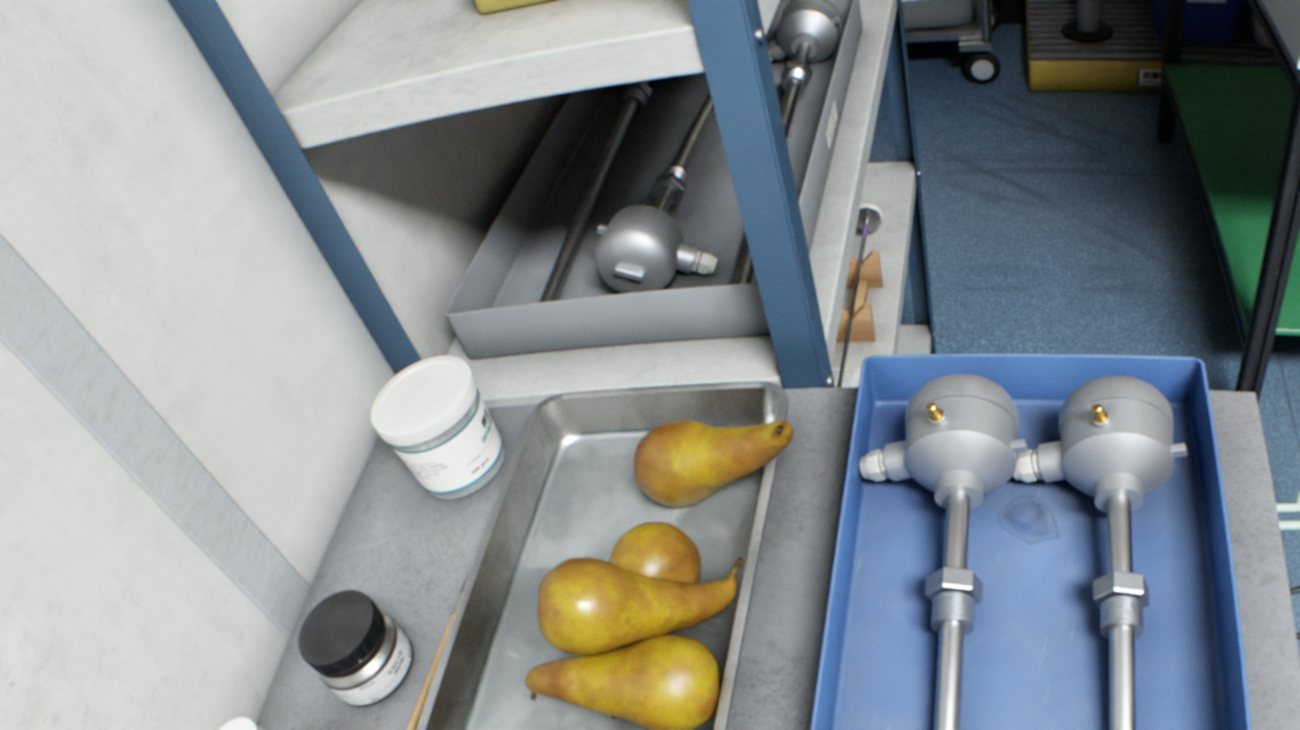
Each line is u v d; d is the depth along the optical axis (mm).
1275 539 652
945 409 636
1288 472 1728
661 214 862
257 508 686
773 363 839
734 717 642
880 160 2365
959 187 2264
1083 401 630
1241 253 1700
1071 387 716
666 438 676
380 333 800
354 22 673
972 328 2004
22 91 442
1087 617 639
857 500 694
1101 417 610
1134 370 693
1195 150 1880
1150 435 612
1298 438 1764
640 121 1092
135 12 502
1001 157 2312
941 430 631
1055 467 659
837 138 1013
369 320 786
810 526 708
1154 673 613
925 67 2600
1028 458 668
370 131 620
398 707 684
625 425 771
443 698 641
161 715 600
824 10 1049
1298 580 1618
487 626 690
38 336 471
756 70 571
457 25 621
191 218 576
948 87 2524
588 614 573
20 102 442
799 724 633
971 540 680
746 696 648
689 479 680
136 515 566
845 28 1038
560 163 1046
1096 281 2035
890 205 1451
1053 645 632
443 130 867
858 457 692
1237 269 1678
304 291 708
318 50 655
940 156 2344
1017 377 714
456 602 711
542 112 1061
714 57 564
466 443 733
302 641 649
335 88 603
